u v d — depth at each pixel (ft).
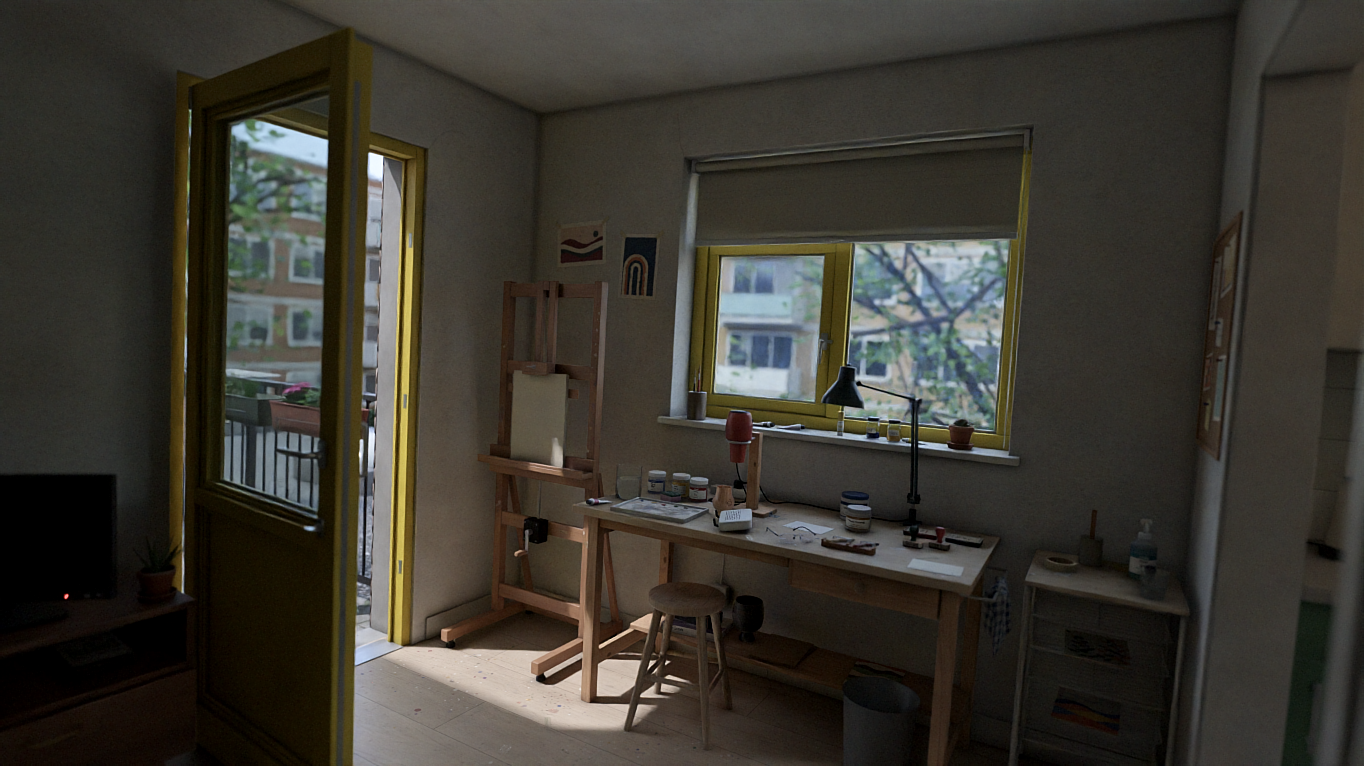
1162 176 7.485
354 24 8.596
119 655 6.261
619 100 10.874
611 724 8.476
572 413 11.544
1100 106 7.754
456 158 10.345
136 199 6.987
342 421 5.893
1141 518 7.651
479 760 7.605
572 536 10.254
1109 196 7.733
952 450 8.504
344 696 6.160
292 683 6.567
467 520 11.062
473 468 11.089
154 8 6.982
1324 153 5.157
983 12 7.456
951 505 8.637
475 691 9.075
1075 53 7.861
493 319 11.212
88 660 6.117
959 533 8.381
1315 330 5.209
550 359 10.257
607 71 9.716
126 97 6.846
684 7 7.733
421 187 9.940
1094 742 7.917
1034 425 8.160
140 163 6.992
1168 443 7.514
